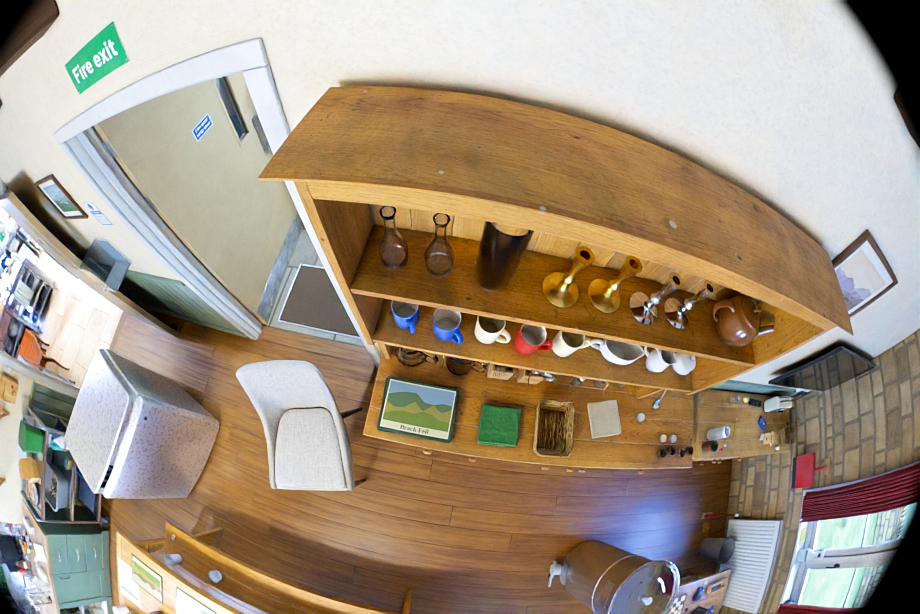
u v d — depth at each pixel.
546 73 0.386
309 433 1.610
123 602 0.718
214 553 1.269
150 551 1.105
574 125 0.408
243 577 1.233
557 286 0.688
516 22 0.319
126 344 2.212
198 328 2.326
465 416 1.281
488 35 0.348
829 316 0.299
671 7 0.210
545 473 1.989
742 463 1.781
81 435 0.990
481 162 0.355
